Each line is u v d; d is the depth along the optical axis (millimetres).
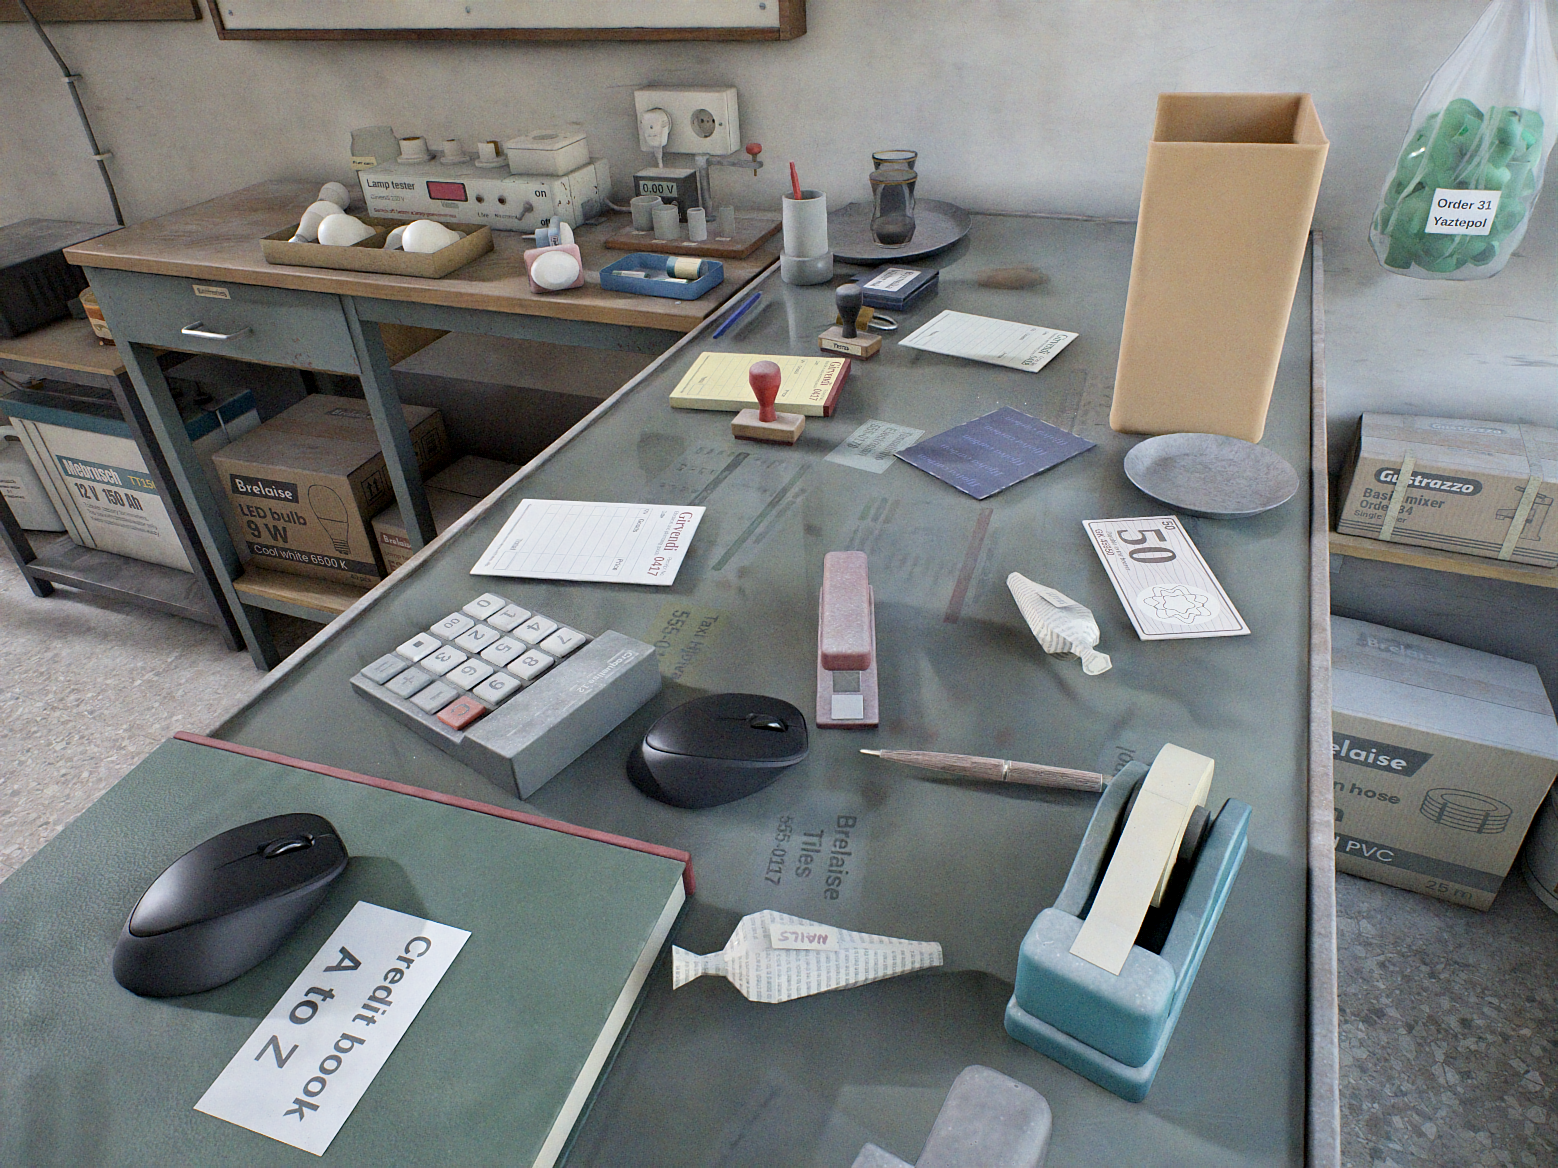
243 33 1703
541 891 474
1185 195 758
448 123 1716
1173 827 416
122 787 544
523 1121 387
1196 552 718
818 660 637
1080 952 395
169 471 1898
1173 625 653
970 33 1339
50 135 2094
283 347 1530
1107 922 406
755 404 936
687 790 546
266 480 1826
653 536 773
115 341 1680
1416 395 1364
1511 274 1250
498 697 602
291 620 2198
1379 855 1482
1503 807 1362
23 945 465
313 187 1834
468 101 1679
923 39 1364
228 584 1941
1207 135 896
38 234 2037
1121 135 1334
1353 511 1313
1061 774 542
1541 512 1222
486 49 1617
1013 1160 236
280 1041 419
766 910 460
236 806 529
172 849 507
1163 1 1239
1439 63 1169
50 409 2072
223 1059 414
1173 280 793
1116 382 855
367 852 499
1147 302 807
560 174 1490
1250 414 829
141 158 2030
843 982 445
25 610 2284
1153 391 845
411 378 2066
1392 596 1523
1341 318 1349
